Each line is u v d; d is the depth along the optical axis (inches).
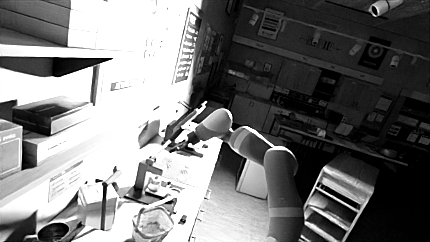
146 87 63.98
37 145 23.60
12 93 27.68
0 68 25.44
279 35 240.91
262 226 108.86
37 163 24.31
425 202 196.71
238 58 252.52
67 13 21.02
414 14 168.76
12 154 21.68
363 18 212.85
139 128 68.92
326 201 111.08
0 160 20.72
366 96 234.68
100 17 25.12
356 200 91.22
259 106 239.72
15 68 27.08
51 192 39.18
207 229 97.24
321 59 242.30
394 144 239.97
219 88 240.98
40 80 30.92
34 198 35.77
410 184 231.34
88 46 24.74
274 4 233.46
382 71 238.21
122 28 30.00
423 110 242.47
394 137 253.88
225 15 160.88
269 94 258.71
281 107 238.30
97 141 32.73
